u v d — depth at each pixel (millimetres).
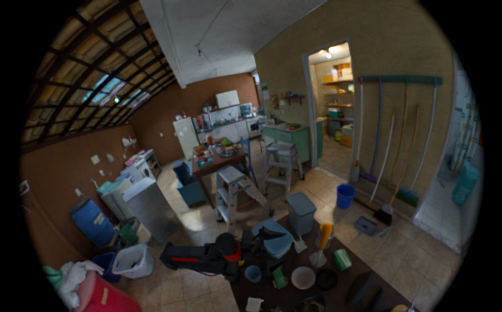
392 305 193
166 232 1727
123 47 984
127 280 987
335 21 967
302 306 340
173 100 4145
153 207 1493
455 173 954
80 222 918
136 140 3930
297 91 2194
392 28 517
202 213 2075
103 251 1172
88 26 346
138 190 1385
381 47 727
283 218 786
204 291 973
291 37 1684
